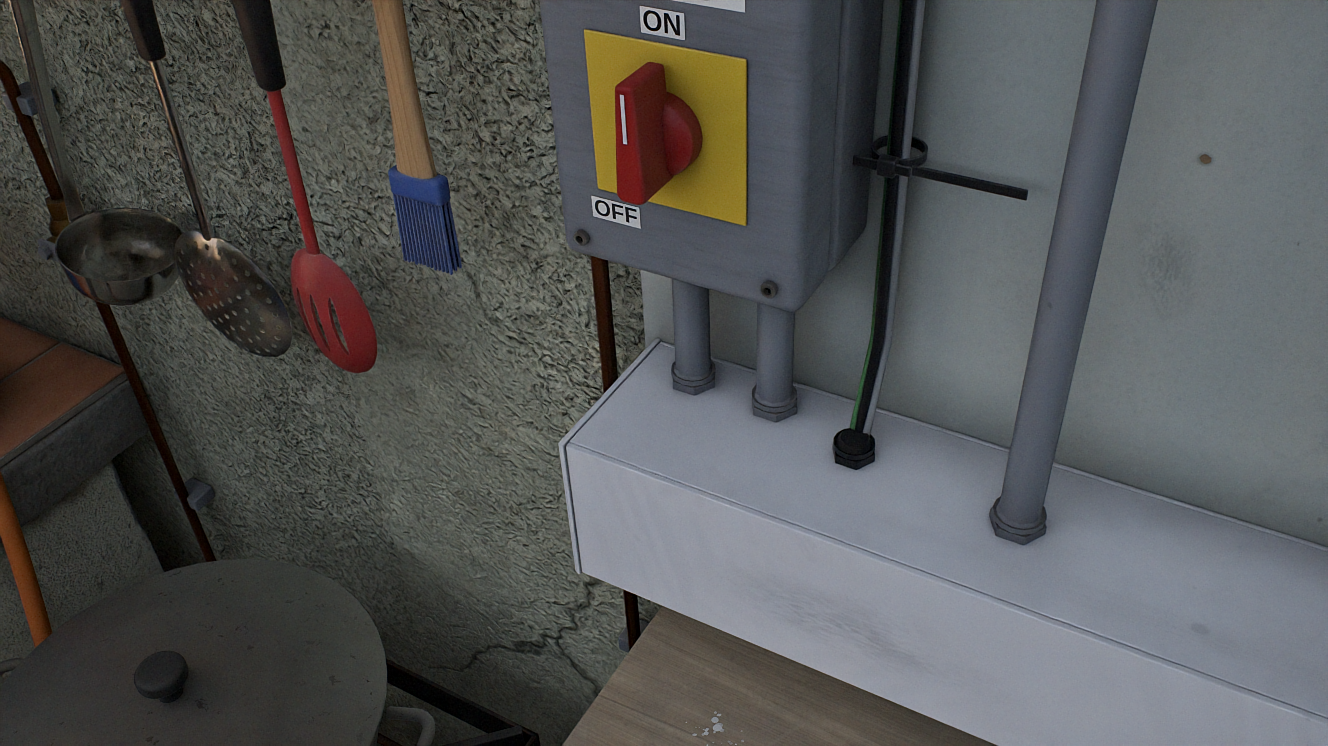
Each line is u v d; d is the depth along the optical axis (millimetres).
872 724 722
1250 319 471
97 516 1079
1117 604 492
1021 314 524
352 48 676
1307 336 463
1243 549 513
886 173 485
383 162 720
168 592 876
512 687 1040
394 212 743
